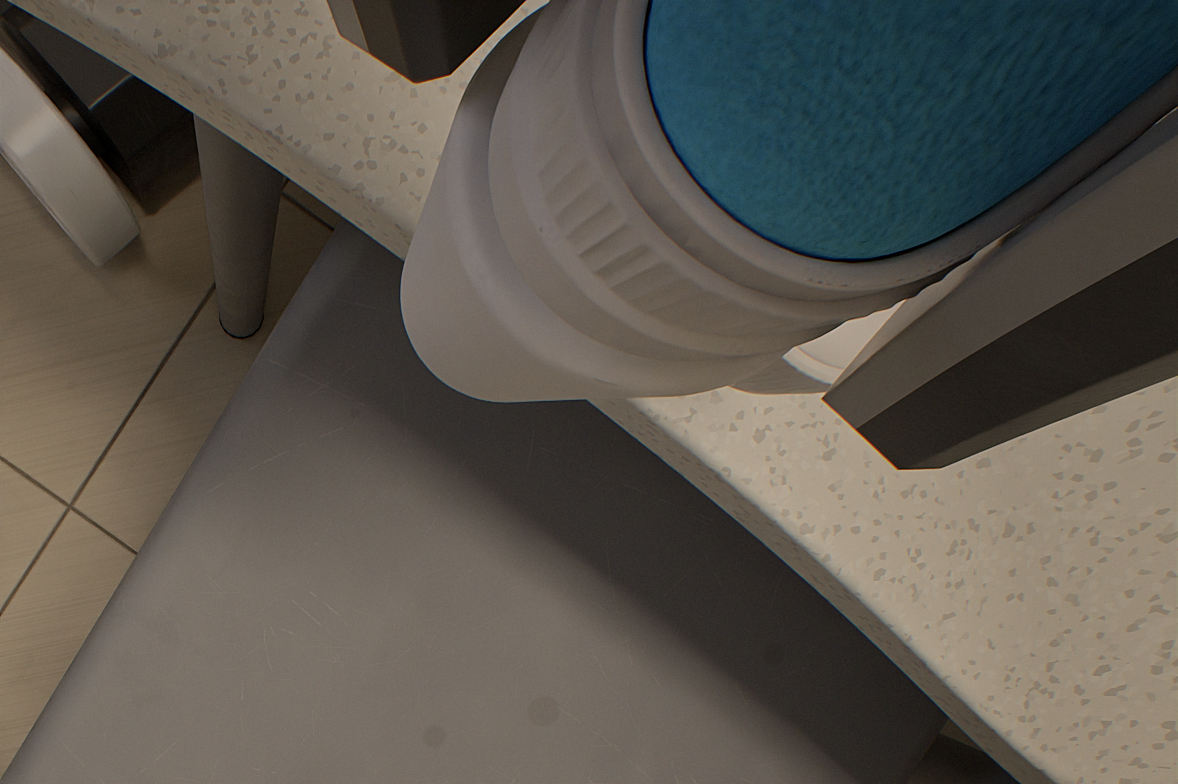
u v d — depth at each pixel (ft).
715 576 1.484
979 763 1.715
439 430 1.454
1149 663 0.636
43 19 0.633
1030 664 0.639
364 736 1.566
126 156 2.294
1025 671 0.641
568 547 1.484
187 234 2.874
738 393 0.610
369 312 1.420
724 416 0.614
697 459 0.632
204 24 0.574
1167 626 0.630
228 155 1.234
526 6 0.561
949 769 1.778
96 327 2.946
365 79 0.578
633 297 0.185
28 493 3.067
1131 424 0.602
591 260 0.186
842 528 0.626
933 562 0.627
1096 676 0.639
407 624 1.522
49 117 2.226
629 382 0.240
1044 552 0.621
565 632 1.514
